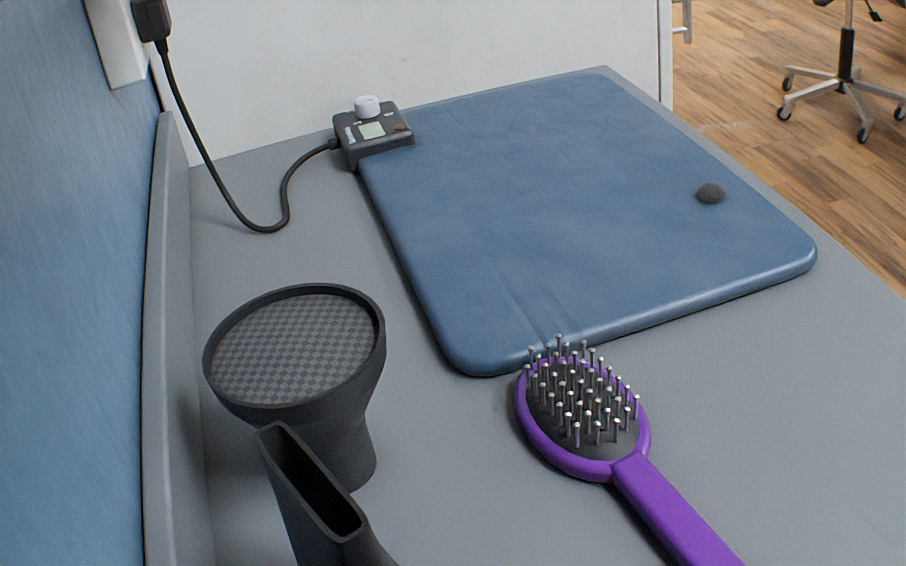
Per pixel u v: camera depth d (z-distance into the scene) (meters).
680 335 0.499
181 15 0.742
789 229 0.551
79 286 0.362
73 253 0.365
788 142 2.438
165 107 0.794
